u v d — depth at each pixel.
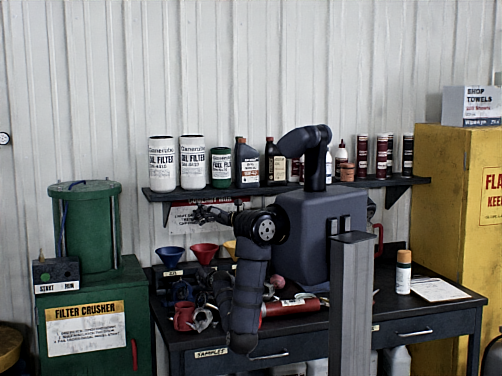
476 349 2.788
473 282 2.981
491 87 2.993
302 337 2.461
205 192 2.680
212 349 2.340
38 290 2.269
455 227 2.976
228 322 1.817
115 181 2.604
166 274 2.774
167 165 2.687
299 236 1.745
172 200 2.639
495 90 3.008
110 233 2.477
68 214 2.400
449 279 2.990
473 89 2.943
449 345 3.084
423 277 2.981
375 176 3.156
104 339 2.424
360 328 1.793
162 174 2.686
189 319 2.377
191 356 2.316
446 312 2.678
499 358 2.804
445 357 3.123
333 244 1.753
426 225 3.210
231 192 2.723
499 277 3.029
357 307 1.770
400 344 2.627
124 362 2.469
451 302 2.682
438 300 2.697
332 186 1.946
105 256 2.469
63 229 2.410
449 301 2.694
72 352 2.391
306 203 1.724
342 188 1.910
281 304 2.507
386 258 3.330
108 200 2.449
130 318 2.445
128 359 2.473
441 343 3.148
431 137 3.118
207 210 2.369
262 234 1.718
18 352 2.450
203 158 2.761
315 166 1.839
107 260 2.479
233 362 2.379
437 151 3.077
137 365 2.446
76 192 2.365
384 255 3.323
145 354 2.493
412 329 2.634
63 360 2.386
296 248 1.761
